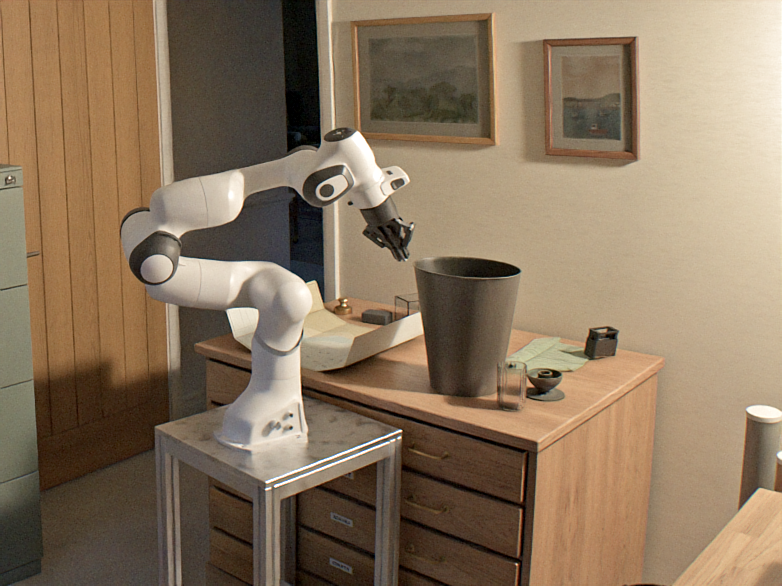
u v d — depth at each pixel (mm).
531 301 2592
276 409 2087
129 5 3731
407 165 2908
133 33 3746
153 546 3068
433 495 2094
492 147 2665
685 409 2241
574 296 2485
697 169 2195
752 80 2072
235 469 1978
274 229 4460
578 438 2011
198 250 4176
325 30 3106
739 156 2109
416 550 2137
